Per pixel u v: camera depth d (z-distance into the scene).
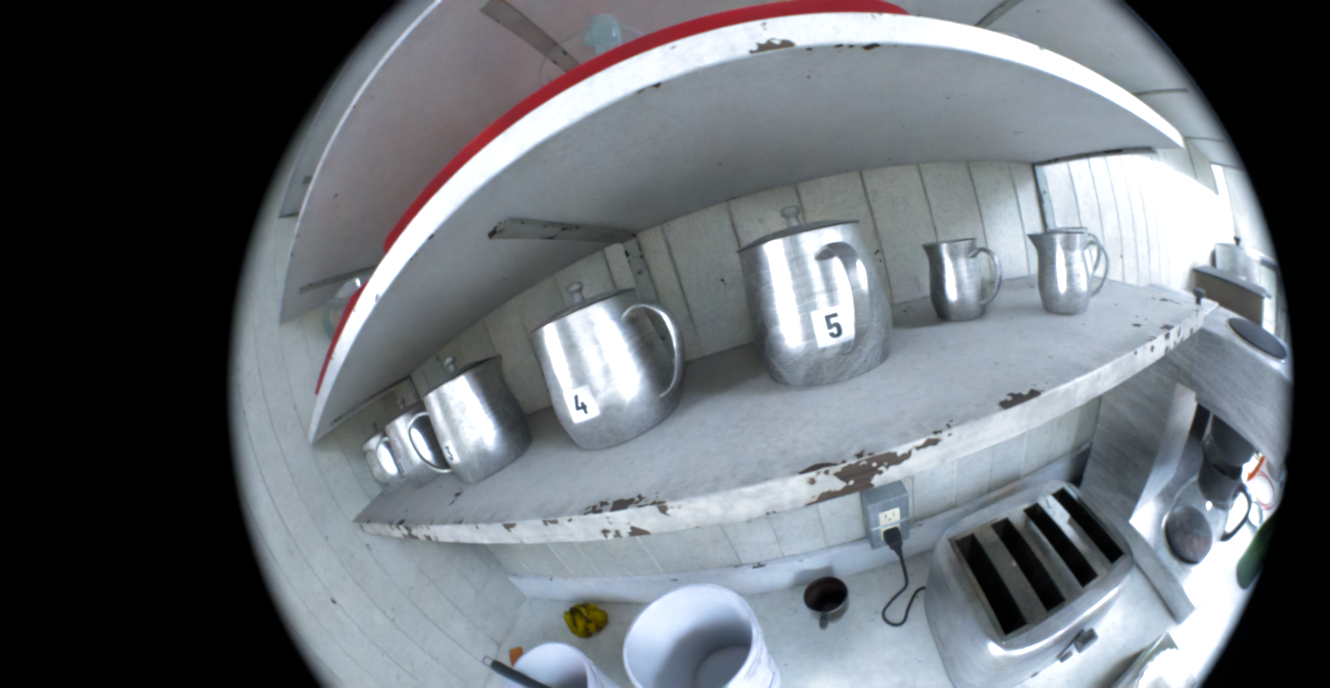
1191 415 0.216
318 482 0.175
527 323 0.405
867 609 0.492
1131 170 0.255
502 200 0.119
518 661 0.319
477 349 0.417
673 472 0.180
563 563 0.609
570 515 0.162
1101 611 0.174
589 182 0.156
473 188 0.093
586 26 0.163
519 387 0.443
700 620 0.449
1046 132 0.160
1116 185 0.283
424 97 0.108
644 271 0.379
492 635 0.488
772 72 0.096
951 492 0.525
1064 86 0.070
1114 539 0.227
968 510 0.522
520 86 0.210
